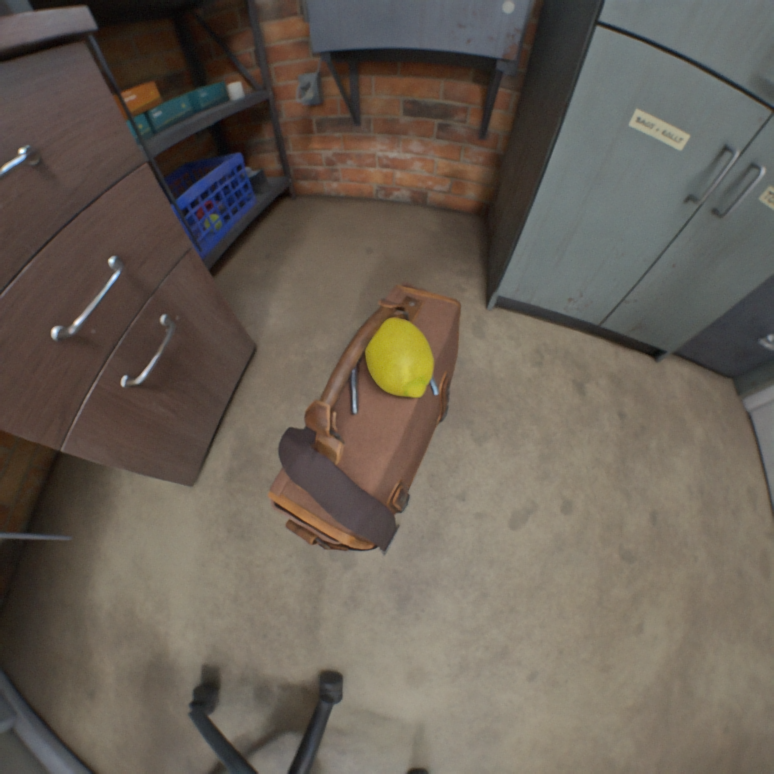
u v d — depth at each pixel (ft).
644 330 2.054
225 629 1.386
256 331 2.543
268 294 2.772
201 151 2.784
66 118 0.441
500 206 2.620
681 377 2.305
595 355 2.420
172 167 2.480
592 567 1.551
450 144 2.720
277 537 1.726
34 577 1.279
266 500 1.844
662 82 0.615
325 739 1.042
